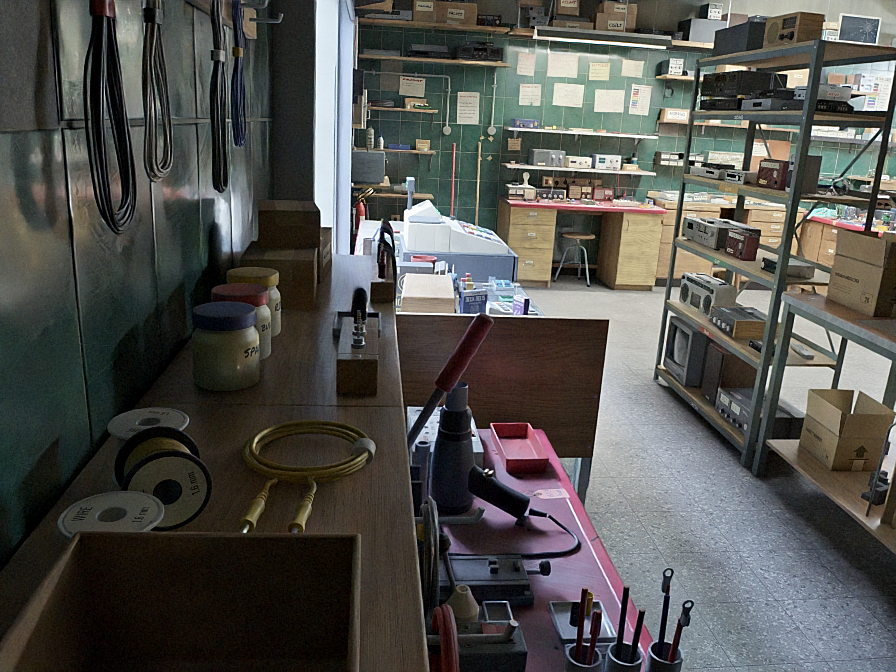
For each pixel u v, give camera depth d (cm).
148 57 59.6
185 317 84.8
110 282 59.8
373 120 698.4
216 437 60.0
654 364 485.9
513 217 671.8
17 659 26.1
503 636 46.2
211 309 69.9
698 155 720.2
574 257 719.9
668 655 77.8
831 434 297.9
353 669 25.2
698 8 694.5
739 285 739.7
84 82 48.2
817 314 285.3
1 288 41.8
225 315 68.2
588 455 176.3
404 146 692.0
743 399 360.9
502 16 681.0
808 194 317.8
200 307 70.5
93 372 56.5
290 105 152.1
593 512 294.0
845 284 291.0
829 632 226.6
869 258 277.0
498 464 141.8
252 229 130.6
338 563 33.8
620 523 286.7
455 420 118.6
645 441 364.2
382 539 46.8
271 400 68.4
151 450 46.1
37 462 46.9
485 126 709.7
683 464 340.8
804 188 312.4
